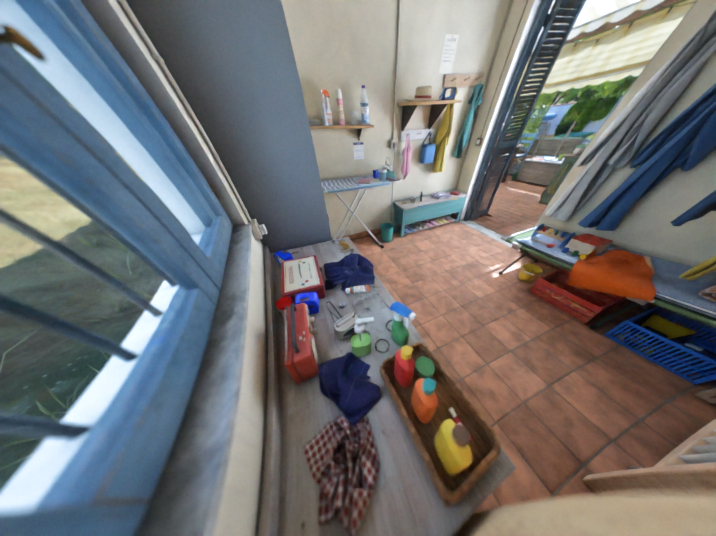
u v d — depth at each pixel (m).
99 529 0.257
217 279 0.590
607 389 1.422
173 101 0.703
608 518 0.219
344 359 0.670
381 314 0.858
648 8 3.821
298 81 0.901
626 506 0.220
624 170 1.853
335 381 0.642
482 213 3.580
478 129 2.771
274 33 0.823
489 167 2.963
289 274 0.942
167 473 0.322
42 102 0.356
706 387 1.491
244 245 0.800
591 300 1.962
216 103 0.845
